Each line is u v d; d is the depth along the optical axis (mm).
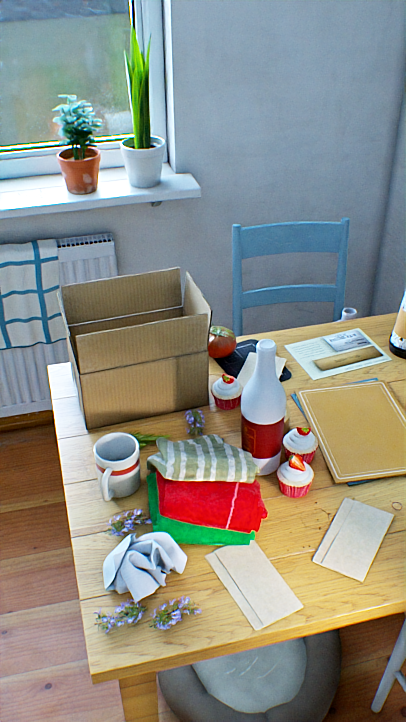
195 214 2307
